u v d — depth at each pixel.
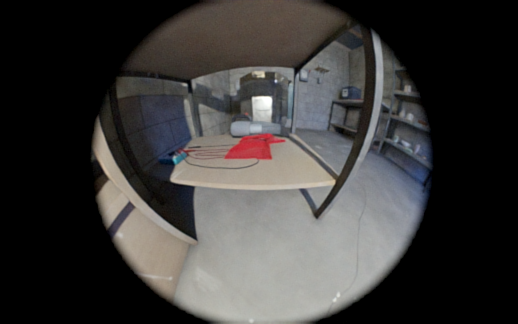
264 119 0.926
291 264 0.169
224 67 0.403
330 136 1.453
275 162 0.314
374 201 0.282
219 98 1.206
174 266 0.095
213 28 0.097
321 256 0.171
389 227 0.130
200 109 0.812
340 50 0.841
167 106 0.407
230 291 0.094
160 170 0.260
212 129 1.124
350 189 0.399
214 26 0.090
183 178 0.233
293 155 0.357
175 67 0.227
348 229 0.222
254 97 0.809
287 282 0.121
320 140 1.192
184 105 0.574
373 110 0.091
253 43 0.212
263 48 0.250
